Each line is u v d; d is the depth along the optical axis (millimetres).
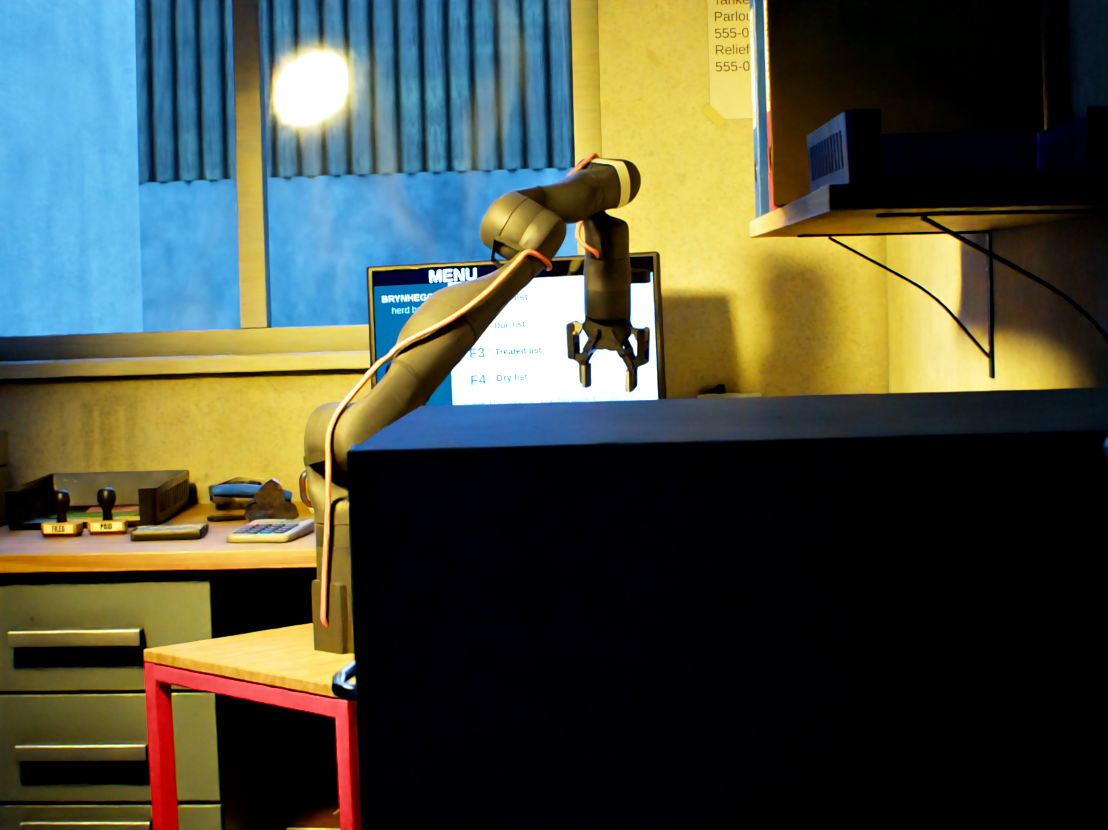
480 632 1280
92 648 3203
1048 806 1282
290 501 3636
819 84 2254
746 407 1593
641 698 1281
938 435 1271
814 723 1281
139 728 3209
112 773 3213
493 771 1285
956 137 2162
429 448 1276
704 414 1524
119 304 8294
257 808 3521
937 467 1272
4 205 6716
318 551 2894
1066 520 1273
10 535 3438
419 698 1283
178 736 3209
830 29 2250
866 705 1280
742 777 1283
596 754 1283
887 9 2242
